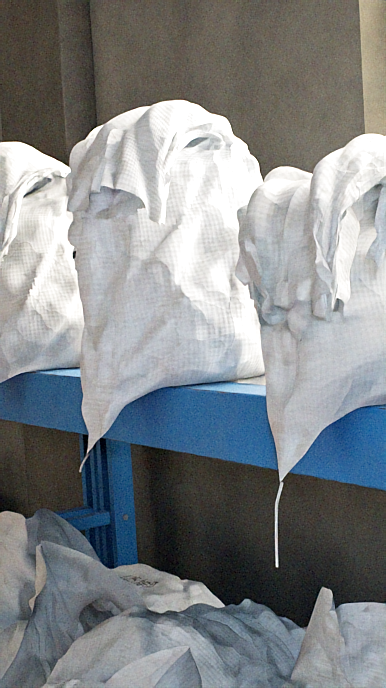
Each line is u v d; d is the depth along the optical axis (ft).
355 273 2.576
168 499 7.510
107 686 3.049
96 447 7.274
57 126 7.741
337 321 2.475
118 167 3.175
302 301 2.504
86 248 3.266
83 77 7.725
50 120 7.814
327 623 3.344
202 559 7.247
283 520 6.527
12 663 4.158
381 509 5.852
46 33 7.746
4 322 3.922
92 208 3.285
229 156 3.373
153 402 3.336
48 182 4.054
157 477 7.597
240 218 2.801
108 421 3.211
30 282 3.921
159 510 7.615
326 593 3.419
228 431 3.042
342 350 2.532
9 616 4.648
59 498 8.231
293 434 2.610
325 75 5.892
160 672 3.033
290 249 2.579
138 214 3.241
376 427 2.574
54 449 8.223
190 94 6.883
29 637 4.438
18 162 4.056
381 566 5.891
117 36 7.493
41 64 7.845
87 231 3.278
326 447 2.721
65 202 4.110
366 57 5.685
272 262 2.616
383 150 2.624
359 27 5.658
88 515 7.134
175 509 7.452
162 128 3.208
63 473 8.143
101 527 7.365
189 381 3.214
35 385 3.953
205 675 3.625
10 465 9.462
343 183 2.485
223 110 6.630
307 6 5.956
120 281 3.202
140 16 7.249
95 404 3.269
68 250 4.034
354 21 5.682
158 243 3.200
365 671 3.287
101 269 3.259
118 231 3.269
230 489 6.925
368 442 2.600
